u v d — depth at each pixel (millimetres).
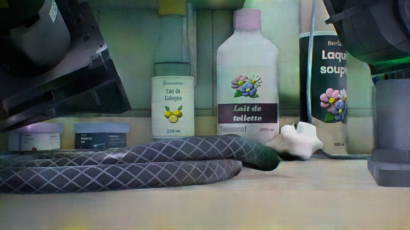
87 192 365
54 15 457
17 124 498
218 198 374
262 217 374
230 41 781
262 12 872
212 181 411
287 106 870
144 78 870
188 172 390
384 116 463
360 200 375
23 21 435
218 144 414
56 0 513
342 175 481
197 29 871
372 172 462
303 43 778
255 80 770
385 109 462
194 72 867
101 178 362
